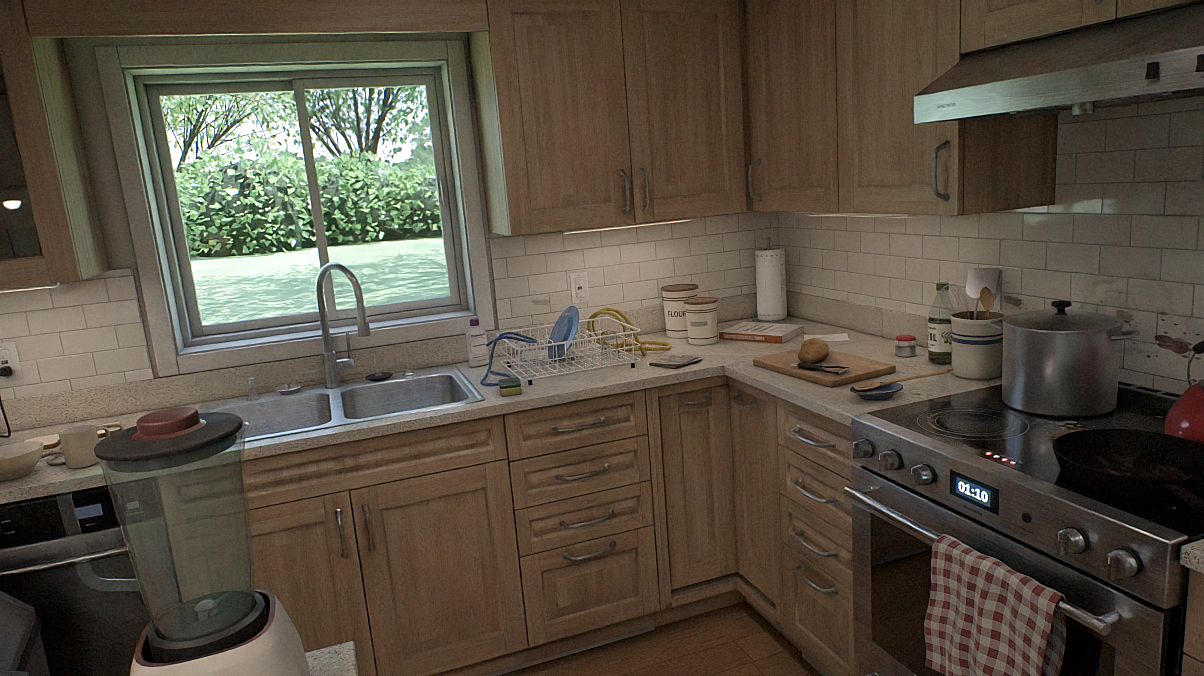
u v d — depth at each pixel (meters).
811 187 2.458
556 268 2.919
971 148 1.893
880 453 1.801
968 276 2.251
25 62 1.999
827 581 2.149
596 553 2.422
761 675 2.384
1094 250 1.931
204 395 2.556
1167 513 1.279
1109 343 1.717
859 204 2.246
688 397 2.520
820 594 2.202
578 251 2.938
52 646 1.975
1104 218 1.895
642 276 3.046
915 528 1.629
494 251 2.826
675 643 2.581
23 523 1.907
